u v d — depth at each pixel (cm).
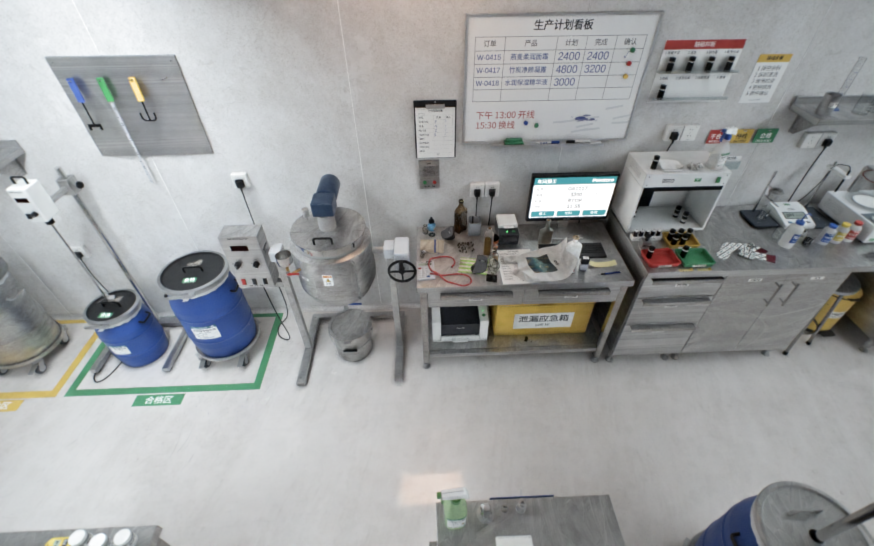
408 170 248.7
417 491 225.1
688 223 253.1
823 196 273.6
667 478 229.6
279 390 270.6
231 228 225.1
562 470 233.0
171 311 318.2
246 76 210.4
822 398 265.2
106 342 264.6
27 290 298.5
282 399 265.8
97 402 264.6
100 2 187.3
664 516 215.8
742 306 247.7
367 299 319.0
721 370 280.8
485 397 266.4
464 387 271.8
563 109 227.2
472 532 138.5
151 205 257.0
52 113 218.4
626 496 222.9
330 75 211.7
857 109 225.2
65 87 208.9
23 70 204.4
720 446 242.7
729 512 170.4
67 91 210.1
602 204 253.7
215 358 275.3
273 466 235.0
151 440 246.3
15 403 264.2
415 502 221.1
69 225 264.1
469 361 286.7
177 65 204.4
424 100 220.7
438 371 280.8
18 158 233.7
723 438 246.2
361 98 219.8
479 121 229.6
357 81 214.1
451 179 253.9
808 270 227.3
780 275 231.8
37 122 221.1
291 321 313.6
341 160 242.7
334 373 279.9
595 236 263.9
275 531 211.3
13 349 263.9
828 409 259.6
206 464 236.0
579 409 260.1
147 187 248.8
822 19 204.3
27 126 222.3
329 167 245.3
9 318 255.4
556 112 228.1
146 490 225.9
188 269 249.7
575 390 269.9
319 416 257.2
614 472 232.1
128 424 253.7
